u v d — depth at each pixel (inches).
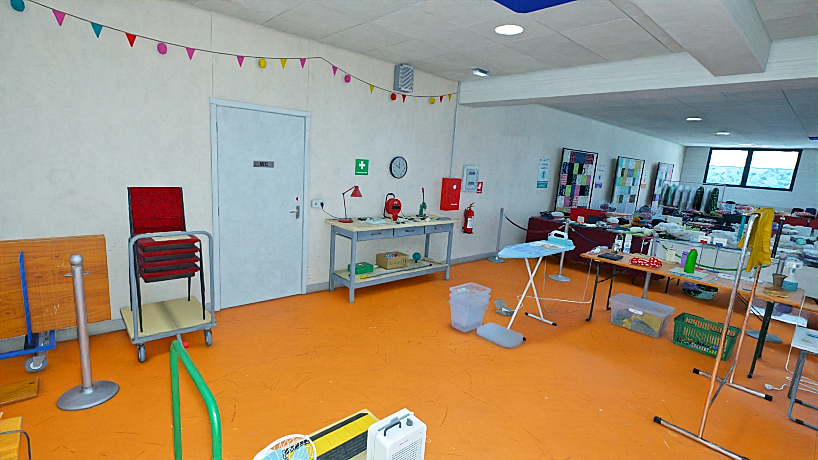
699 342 151.49
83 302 96.42
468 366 129.36
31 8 109.25
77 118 119.92
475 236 267.20
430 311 174.19
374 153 197.43
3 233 113.76
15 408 94.79
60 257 114.67
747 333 173.25
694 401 118.32
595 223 264.04
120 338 131.50
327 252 189.56
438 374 123.22
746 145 495.27
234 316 154.80
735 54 114.96
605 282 240.05
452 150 235.52
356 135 188.32
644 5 86.23
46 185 118.03
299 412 100.65
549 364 134.49
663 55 152.47
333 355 130.27
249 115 153.65
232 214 156.29
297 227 176.48
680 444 98.77
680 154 556.99
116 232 131.81
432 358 132.92
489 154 260.80
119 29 122.67
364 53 181.30
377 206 205.04
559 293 212.39
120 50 123.77
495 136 261.55
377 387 113.97
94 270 120.60
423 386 116.11
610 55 157.52
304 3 125.30
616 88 165.91
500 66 187.43
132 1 123.52
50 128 116.31
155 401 100.95
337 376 118.15
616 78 165.63
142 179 133.95
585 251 258.42
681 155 561.25
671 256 168.25
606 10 114.18
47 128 115.88
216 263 155.04
